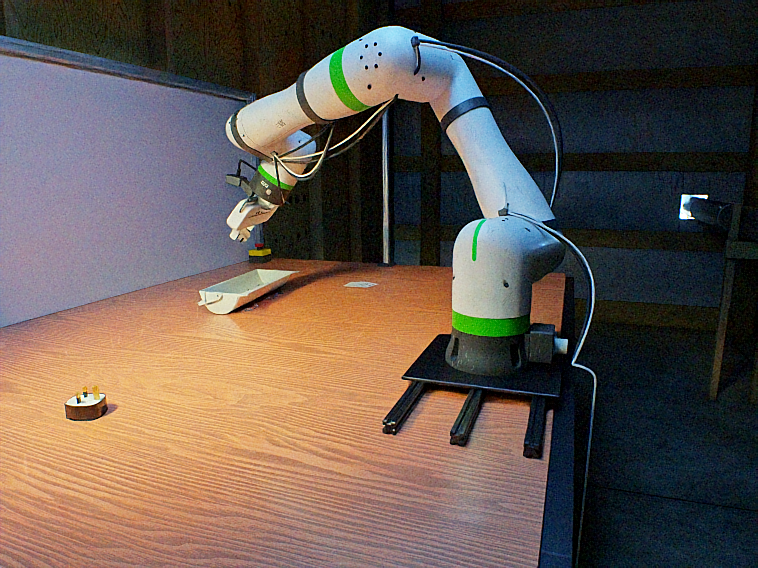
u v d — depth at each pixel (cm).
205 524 52.2
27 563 46.0
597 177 399.7
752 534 164.3
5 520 52.0
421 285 166.9
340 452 66.3
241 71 238.9
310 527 51.8
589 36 379.9
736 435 229.8
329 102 98.8
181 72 202.2
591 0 373.0
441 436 70.0
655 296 401.4
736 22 345.5
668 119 373.3
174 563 46.6
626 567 153.1
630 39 370.5
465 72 103.1
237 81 236.6
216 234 201.1
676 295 395.6
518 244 81.8
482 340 84.4
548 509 54.4
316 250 314.3
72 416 74.7
